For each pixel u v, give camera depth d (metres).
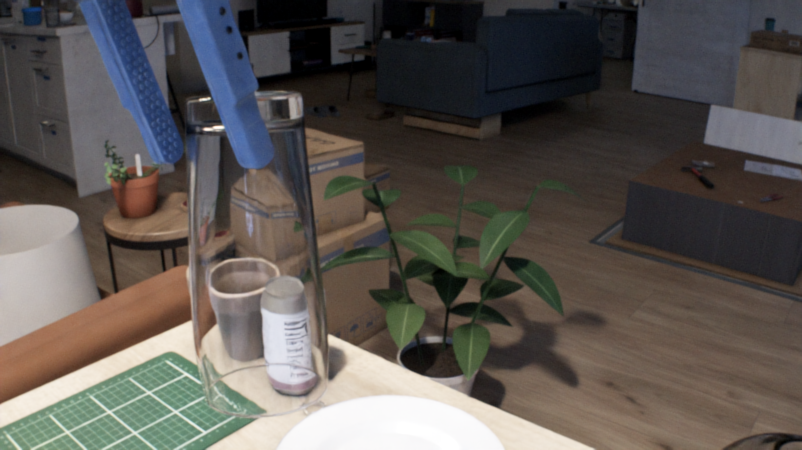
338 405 0.678
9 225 1.473
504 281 1.837
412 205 3.522
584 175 4.063
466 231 3.202
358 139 4.760
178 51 6.263
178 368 0.757
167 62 6.426
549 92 5.201
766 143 4.245
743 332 2.325
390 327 1.640
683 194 2.850
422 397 0.722
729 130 4.394
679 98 6.561
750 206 2.698
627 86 7.164
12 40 3.678
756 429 1.806
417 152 4.464
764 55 4.126
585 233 3.199
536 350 2.236
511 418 0.688
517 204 3.560
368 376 0.758
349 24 7.255
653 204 2.953
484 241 1.586
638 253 2.971
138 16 3.641
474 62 4.355
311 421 0.653
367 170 3.356
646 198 2.967
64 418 0.658
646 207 2.979
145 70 0.344
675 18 6.345
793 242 2.592
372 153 4.428
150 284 1.271
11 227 1.477
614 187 3.860
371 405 0.681
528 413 1.918
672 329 2.356
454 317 2.442
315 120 5.301
